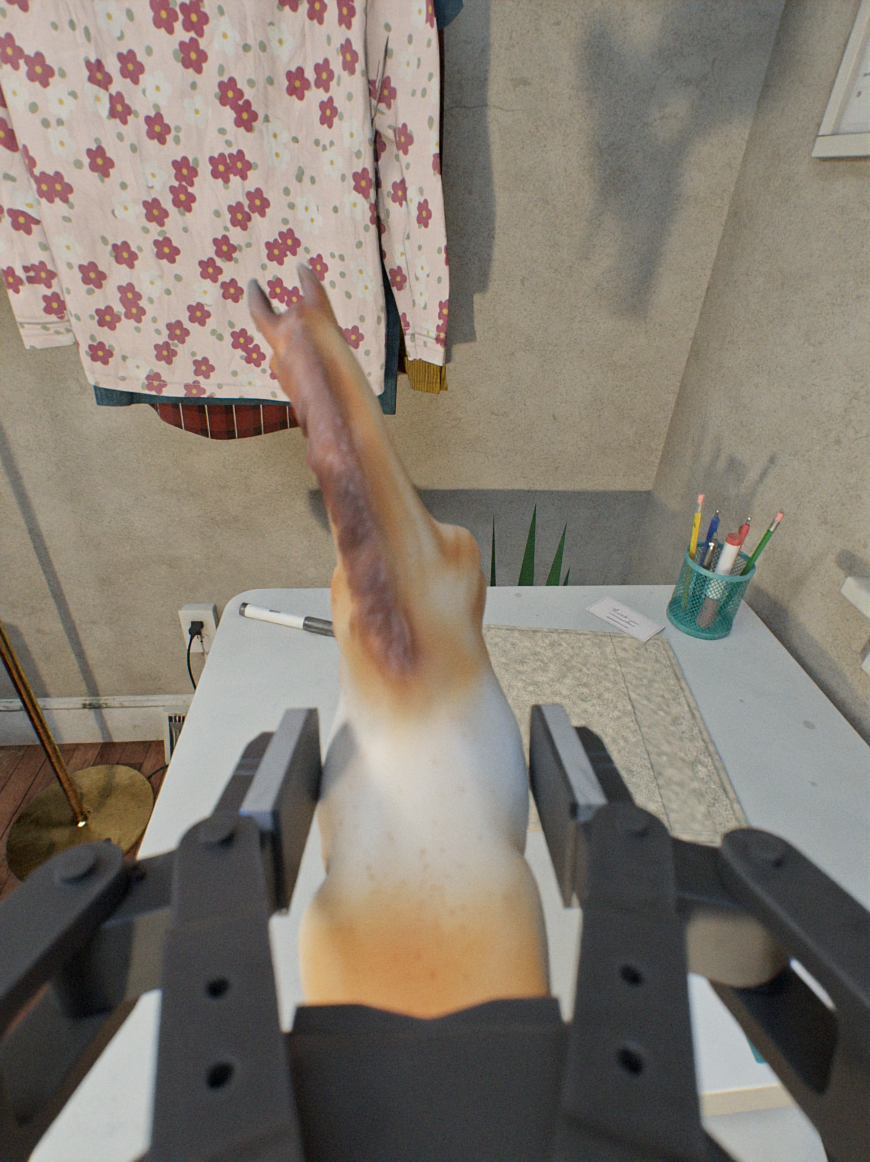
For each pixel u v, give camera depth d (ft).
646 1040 0.187
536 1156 0.174
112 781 4.364
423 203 1.979
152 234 1.963
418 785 0.388
